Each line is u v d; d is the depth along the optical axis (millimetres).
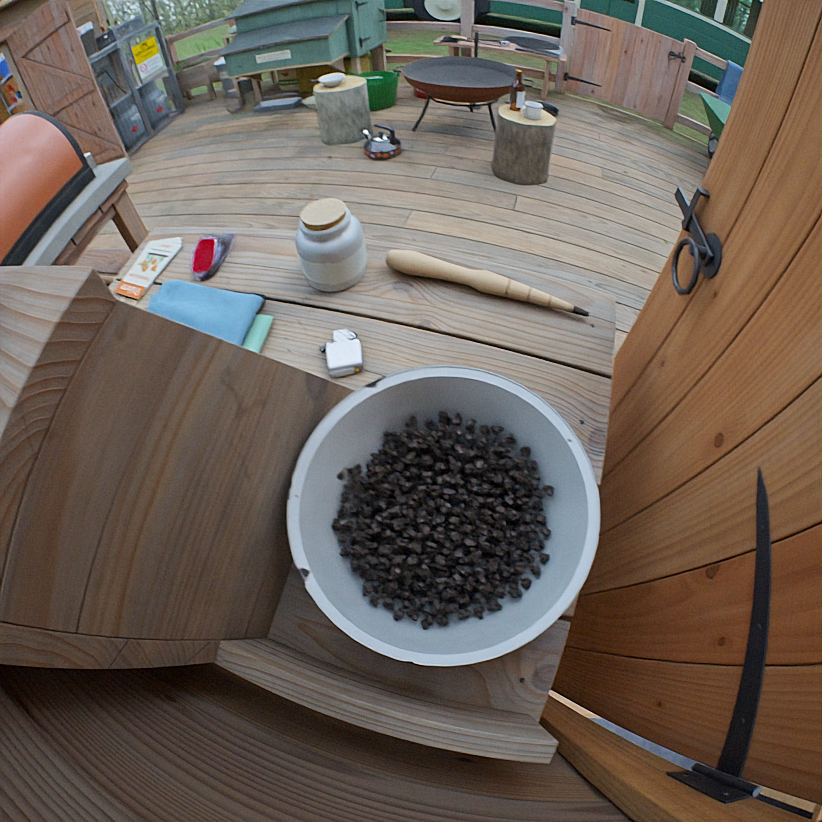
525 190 1930
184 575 203
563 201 1895
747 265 278
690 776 176
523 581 322
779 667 164
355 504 364
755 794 110
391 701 258
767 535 227
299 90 2680
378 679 327
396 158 2082
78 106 1673
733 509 287
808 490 189
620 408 628
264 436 272
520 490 354
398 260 492
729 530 286
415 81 1769
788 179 188
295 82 2690
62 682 137
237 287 519
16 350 92
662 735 271
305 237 447
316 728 291
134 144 2697
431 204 1875
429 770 258
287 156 2175
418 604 317
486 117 2337
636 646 405
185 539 201
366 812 160
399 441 390
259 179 2076
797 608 169
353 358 450
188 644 210
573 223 1816
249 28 1966
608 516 612
